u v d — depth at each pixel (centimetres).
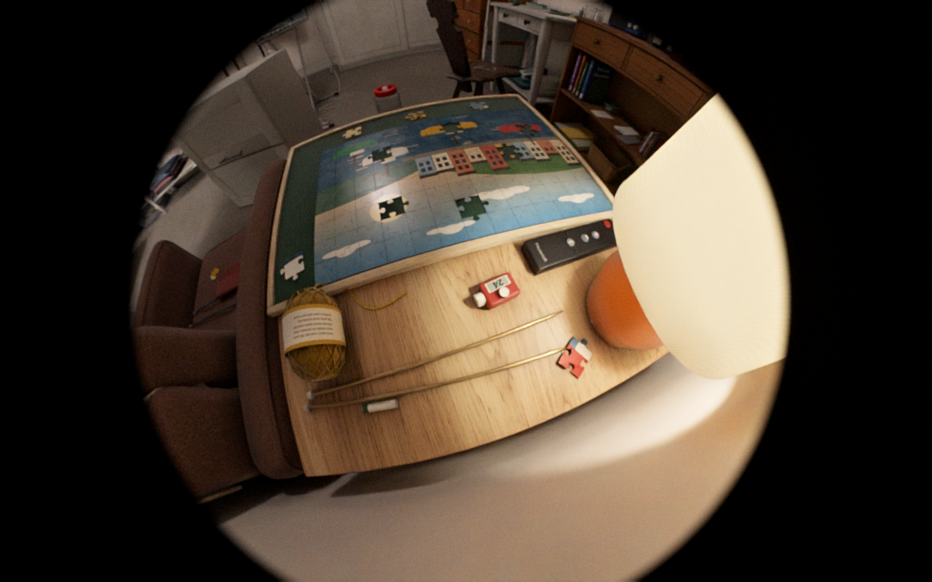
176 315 42.0
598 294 24.0
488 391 25.8
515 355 27.1
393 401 24.6
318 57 190.0
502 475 22.5
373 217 32.7
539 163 36.4
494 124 40.7
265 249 34.2
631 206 13.4
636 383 34.0
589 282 30.0
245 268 31.8
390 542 13.1
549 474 18.9
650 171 11.7
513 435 36.6
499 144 38.2
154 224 128.1
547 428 33.6
